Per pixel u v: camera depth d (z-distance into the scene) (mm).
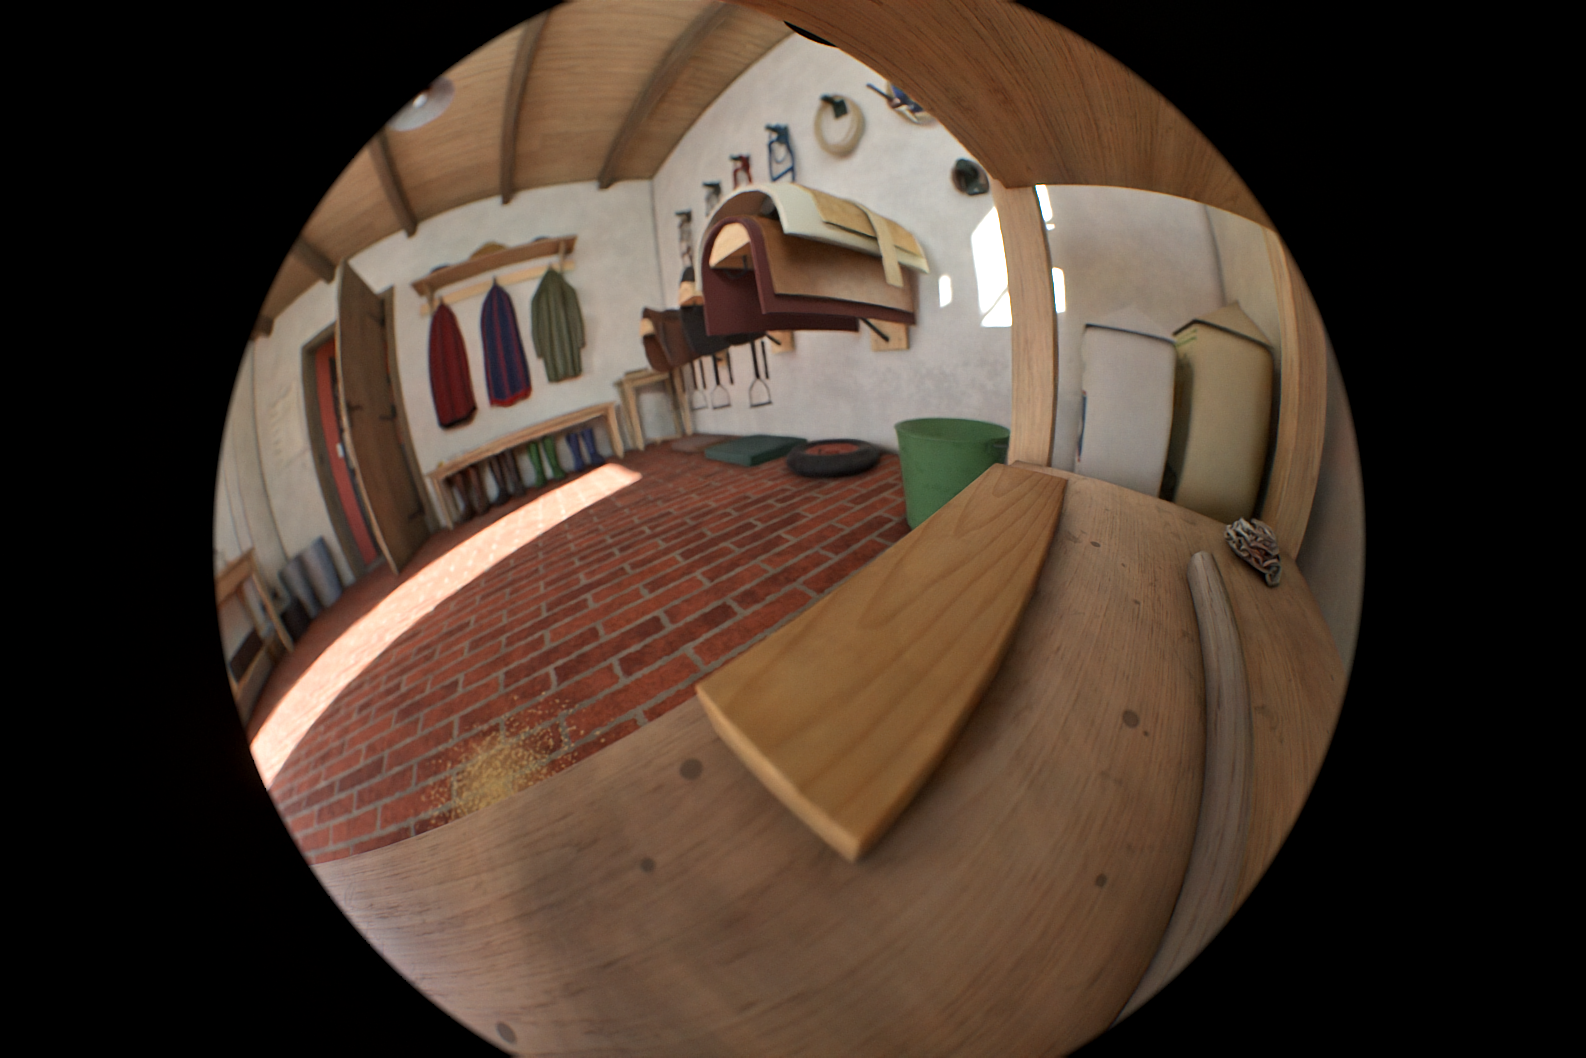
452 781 267
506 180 899
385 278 705
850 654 136
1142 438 399
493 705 422
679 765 131
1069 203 438
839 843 81
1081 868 54
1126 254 401
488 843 76
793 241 657
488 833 81
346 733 225
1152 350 312
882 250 683
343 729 228
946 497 678
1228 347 161
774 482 1284
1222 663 70
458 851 64
